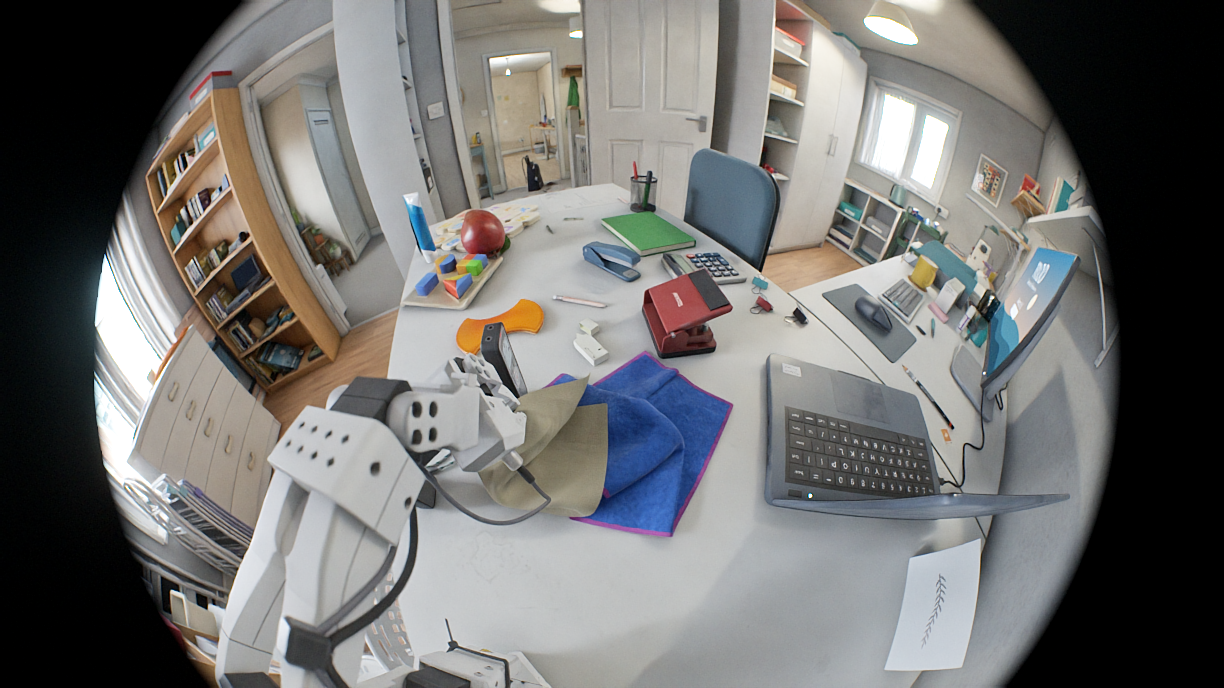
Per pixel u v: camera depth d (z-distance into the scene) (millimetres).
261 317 1076
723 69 1182
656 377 370
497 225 570
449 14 601
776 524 245
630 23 886
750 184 569
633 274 531
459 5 1006
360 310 1804
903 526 204
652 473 286
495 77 4893
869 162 1882
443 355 417
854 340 424
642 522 258
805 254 2211
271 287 1033
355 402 81
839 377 350
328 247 2197
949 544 157
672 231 648
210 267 534
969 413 283
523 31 1947
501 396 217
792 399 331
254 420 815
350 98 545
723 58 1120
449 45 753
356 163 2233
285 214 882
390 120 729
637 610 202
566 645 179
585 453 299
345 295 2008
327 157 1708
